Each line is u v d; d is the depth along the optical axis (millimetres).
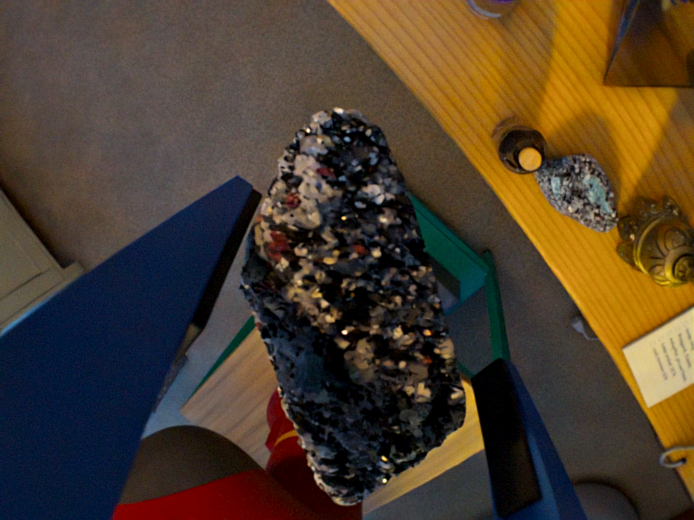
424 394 58
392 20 387
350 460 58
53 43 1265
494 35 373
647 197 384
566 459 1452
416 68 399
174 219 52
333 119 56
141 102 1283
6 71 1341
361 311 56
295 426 61
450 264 1114
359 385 57
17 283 1309
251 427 751
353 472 59
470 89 396
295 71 1162
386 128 1171
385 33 393
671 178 379
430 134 1153
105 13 1195
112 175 1399
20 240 1398
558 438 1423
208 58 1193
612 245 418
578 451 1429
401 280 56
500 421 78
